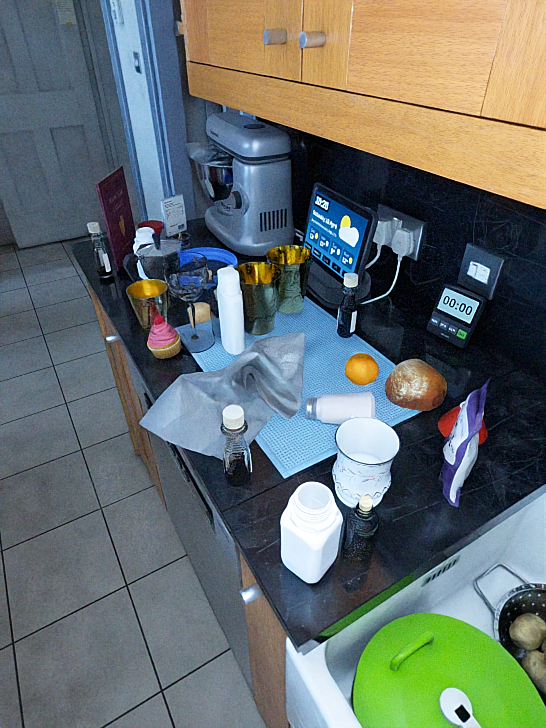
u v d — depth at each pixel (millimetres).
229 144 1163
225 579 913
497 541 727
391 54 537
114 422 2047
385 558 571
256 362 784
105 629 1362
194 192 2475
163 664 1288
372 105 587
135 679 1259
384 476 592
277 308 1031
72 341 2552
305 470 682
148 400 1041
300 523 489
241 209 1198
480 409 576
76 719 1189
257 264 947
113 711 1202
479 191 852
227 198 1319
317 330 974
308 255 996
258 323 937
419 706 540
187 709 1205
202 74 968
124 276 1183
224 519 620
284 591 540
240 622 920
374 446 636
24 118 3123
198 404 772
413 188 985
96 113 3319
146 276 1032
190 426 743
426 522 611
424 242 1006
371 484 590
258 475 674
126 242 1251
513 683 565
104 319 1317
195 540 1126
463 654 585
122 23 2270
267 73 764
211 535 892
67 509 1690
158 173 2546
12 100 3040
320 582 548
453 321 917
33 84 3052
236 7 782
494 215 841
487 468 683
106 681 1256
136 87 2410
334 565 565
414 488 655
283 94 744
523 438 730
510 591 712
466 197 879
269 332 966
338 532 522
